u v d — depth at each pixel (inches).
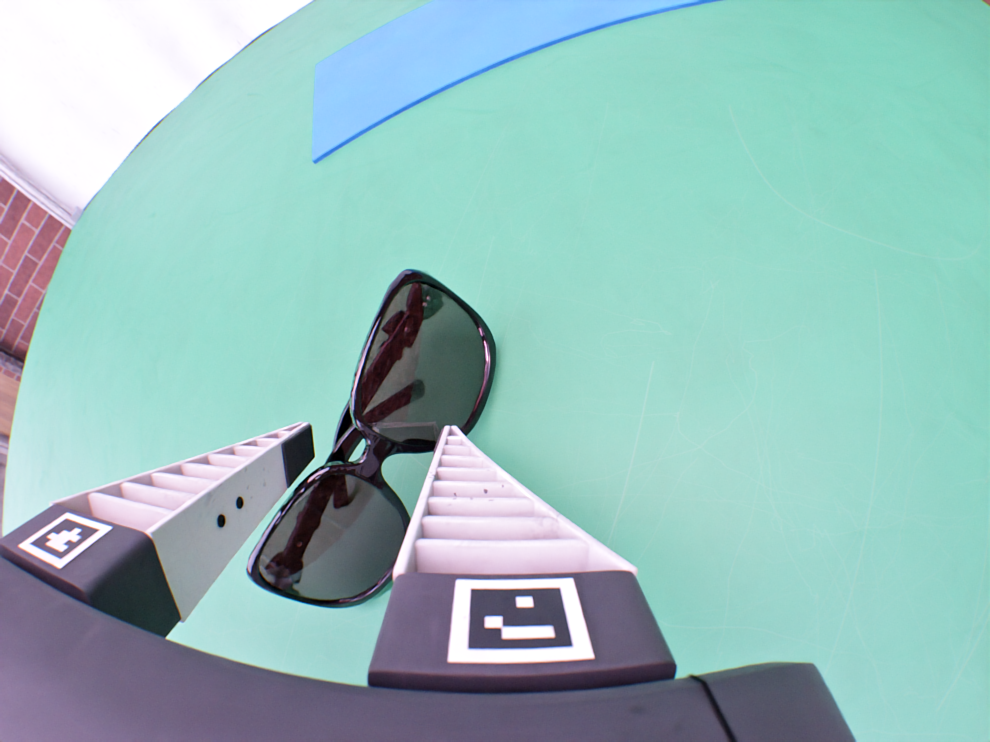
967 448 4.13
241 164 14.79
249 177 13.90
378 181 10.66
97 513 3.05
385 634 2.09
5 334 37.59
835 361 5.59
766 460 5.54
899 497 4.49
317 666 6.54
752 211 6.94
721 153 7.60
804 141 7.04
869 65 7.07
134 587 2.31
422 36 13.61
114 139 28.12
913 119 6.15
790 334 6.01
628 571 2.67
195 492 3.82
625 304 7.16
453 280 8.54
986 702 2.12
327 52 17.06
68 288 22.00
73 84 20.84
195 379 10.54
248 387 9.55
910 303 5.28
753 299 6.42
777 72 7.93
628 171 8.15
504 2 12.96
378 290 9.13
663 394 6.43
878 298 5.57
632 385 6.65
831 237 6.22
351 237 10.13
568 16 11.15
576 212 8.18
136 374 12.18
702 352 6.44
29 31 13.01
